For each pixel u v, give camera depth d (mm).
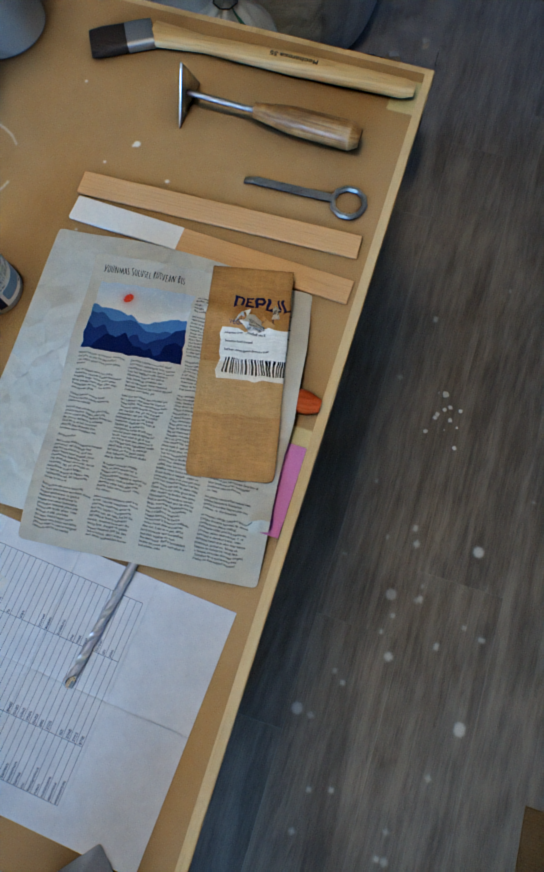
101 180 576
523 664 1203
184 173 581
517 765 1156
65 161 587
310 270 546
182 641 469
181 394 504
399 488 1300
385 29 1627
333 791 1150
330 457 1320
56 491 485
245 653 466
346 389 1360
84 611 476
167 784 443
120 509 481
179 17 631
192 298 528
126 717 455
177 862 430
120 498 483
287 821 1138
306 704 1191
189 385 505
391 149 584
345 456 1320
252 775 1159
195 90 602
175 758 447
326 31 1412
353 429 1336
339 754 1166
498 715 1180
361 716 1183
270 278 533
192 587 479
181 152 587
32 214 572
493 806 1139
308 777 1157
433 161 1515
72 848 433
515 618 1226
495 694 1190
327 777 1156
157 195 570
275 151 586
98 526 480
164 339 514
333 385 522
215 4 1105
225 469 484
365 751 1167
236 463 486
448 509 1287
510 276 1428
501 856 1117
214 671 463
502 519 1279
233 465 485
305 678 1203
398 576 1252
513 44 1607
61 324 525
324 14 1362
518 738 1168
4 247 563
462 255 1444
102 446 494
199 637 469
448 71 1587
